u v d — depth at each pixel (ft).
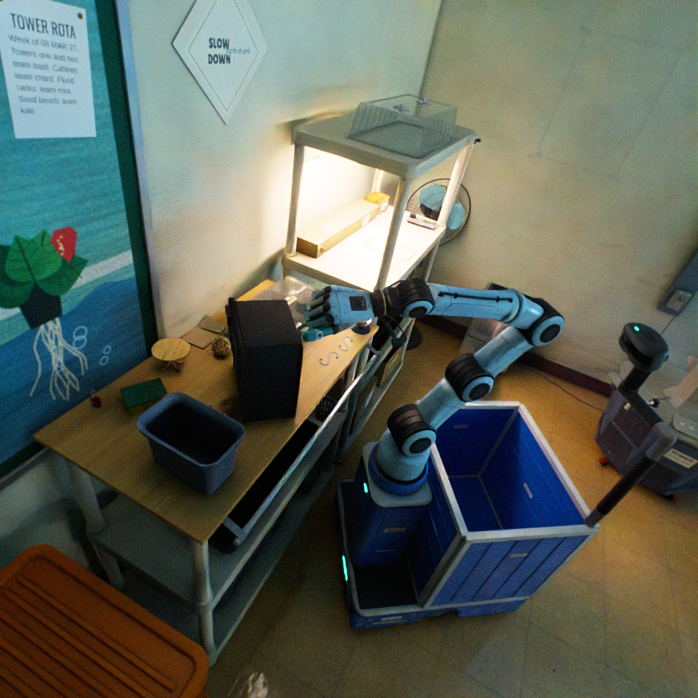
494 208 9.130
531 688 5.238
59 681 2.961
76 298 3.313
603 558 6.783
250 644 5.095
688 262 8.094
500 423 6.061
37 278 2.972
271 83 4.460
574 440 8.759
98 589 3.413
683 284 8.201
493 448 6.402
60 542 4.295
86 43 2.663
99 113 2.913
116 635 3.232
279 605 5.472
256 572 5.421
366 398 7.479
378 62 6.478
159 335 4.300
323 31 4.921
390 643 5.354
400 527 4.844
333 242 5.966
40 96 2.550
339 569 5.950
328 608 5.543
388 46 6.571
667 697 5.416
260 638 5.159
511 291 3.644
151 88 3.244
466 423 5.941
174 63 3.338
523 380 10.036
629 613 6.169
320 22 4.805
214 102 3.842
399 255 6.222
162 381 3.945
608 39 7.085
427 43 7.981
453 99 8.466
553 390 9.935
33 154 2.643
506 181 8.776
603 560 6.756
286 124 4.979
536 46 7.524
